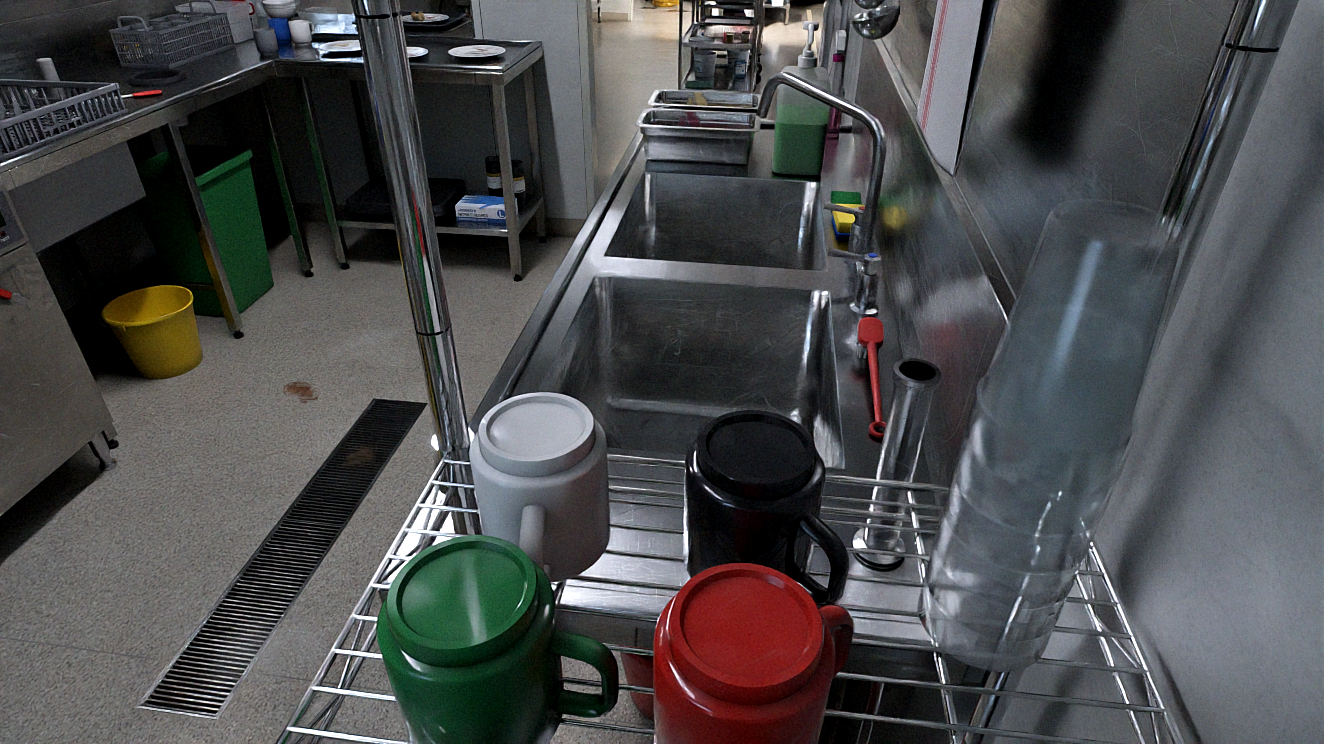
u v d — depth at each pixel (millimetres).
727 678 319
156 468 2377
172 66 2969
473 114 3593
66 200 2268
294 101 3671
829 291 1459
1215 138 397
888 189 1555
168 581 2005
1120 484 549
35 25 2750
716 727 322
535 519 434
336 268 3552
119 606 1935
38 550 2088
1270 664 379
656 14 9577
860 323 1255
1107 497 567
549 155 3653
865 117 1343
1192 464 461
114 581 2002
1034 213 763
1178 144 503
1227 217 446
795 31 8705
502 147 3128
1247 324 420
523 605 349
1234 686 405
